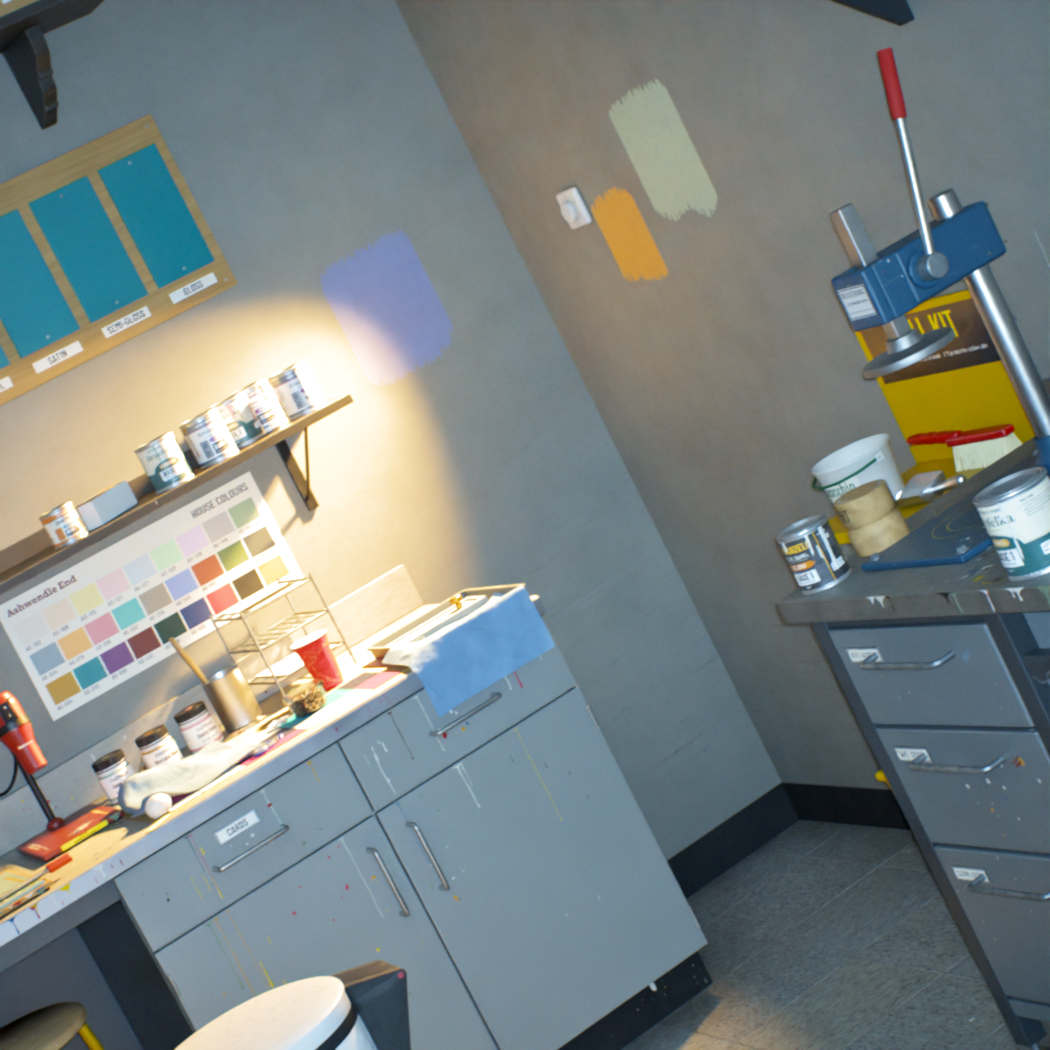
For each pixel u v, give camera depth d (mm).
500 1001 4701
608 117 4878
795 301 4643
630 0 4608
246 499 5162
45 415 4993
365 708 4606
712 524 5344
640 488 5542
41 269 4987
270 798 4530
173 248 5109
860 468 4302
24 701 4939
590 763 4813
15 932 4302
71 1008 4542
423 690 4672
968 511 3775
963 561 3543
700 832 5575
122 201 5068
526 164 5248
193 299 5129
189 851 4458
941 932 4667
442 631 4817
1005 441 4188
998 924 3843
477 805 4705
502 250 5453
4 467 4951
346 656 5151
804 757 5520
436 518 5346
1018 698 3482
